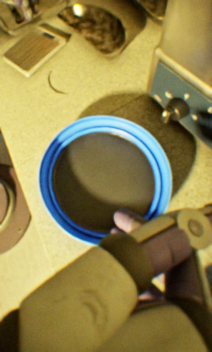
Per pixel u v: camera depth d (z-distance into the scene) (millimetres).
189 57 209
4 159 1403
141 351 57
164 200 249
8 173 1291
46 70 441
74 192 298
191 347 60
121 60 397
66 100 387
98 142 325
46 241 280
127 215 149
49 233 284
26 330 62
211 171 265
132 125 298
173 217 97
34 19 513
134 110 339
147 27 421
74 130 333
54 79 422
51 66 443
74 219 282
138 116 331
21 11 582
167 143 298
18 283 1025
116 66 394
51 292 70
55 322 62
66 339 58
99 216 274
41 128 372
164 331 62
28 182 329
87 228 272
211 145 248
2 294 1020
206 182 261
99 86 382
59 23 509
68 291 69
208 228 93
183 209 96
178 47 216
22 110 405
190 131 278
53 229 285
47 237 282
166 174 261
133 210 266
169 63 243
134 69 378
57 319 62
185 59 216
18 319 68
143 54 390
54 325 61
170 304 71
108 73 391
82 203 287
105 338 60
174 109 250
